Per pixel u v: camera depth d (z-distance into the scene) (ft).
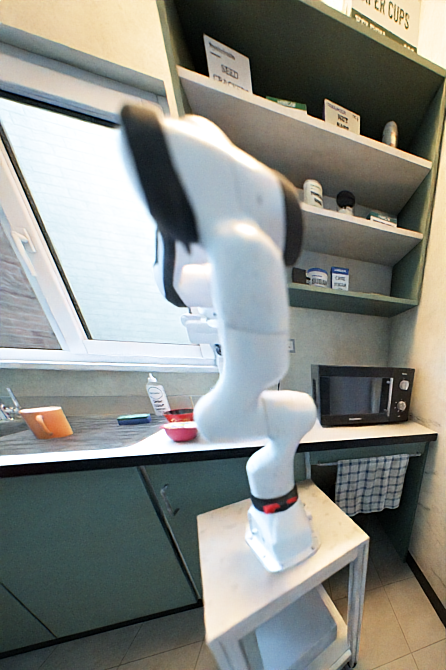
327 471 5.031
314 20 1.934
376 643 3.012
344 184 2.858
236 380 1.131
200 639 2.985
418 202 2.877
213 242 0.804
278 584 1.432
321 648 2.483
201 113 2.094
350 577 2.084
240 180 0.828
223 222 0.817
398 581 3.892
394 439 2.792
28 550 2.144
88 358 3.164
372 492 3.088
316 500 2.326
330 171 2.673
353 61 2.186
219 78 2.070
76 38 2.100
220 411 1.213
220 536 1.804
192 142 0.737
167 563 2.674
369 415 3.131
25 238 2.506
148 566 2.612
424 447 3.205
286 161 2.561
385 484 3.061
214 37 2.058
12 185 2.375
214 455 2.186
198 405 1.241
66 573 2.349
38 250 2.600
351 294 2.838
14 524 2.019
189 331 2.244
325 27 1.972
